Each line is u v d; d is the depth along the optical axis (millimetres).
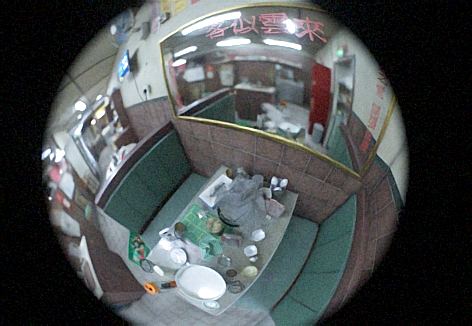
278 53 252
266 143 624
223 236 547
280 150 600
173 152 1050
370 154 189
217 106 609
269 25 145
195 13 143
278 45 219
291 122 451
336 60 102
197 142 961
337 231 391
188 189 1215
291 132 483
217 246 571
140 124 1465
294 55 220
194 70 490
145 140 802
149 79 695
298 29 97
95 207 1453
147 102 958
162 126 900
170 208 1081
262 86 410
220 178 806
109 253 602
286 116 447
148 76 670
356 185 343
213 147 895
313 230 739
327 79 204
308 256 618
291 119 441
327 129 350
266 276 566
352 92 142
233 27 212
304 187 654
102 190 507
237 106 549
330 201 563
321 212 680
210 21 195
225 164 958
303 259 580
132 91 972
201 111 693
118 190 620
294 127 457
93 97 1242
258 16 117
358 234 168
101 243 755
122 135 1700
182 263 483
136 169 754
